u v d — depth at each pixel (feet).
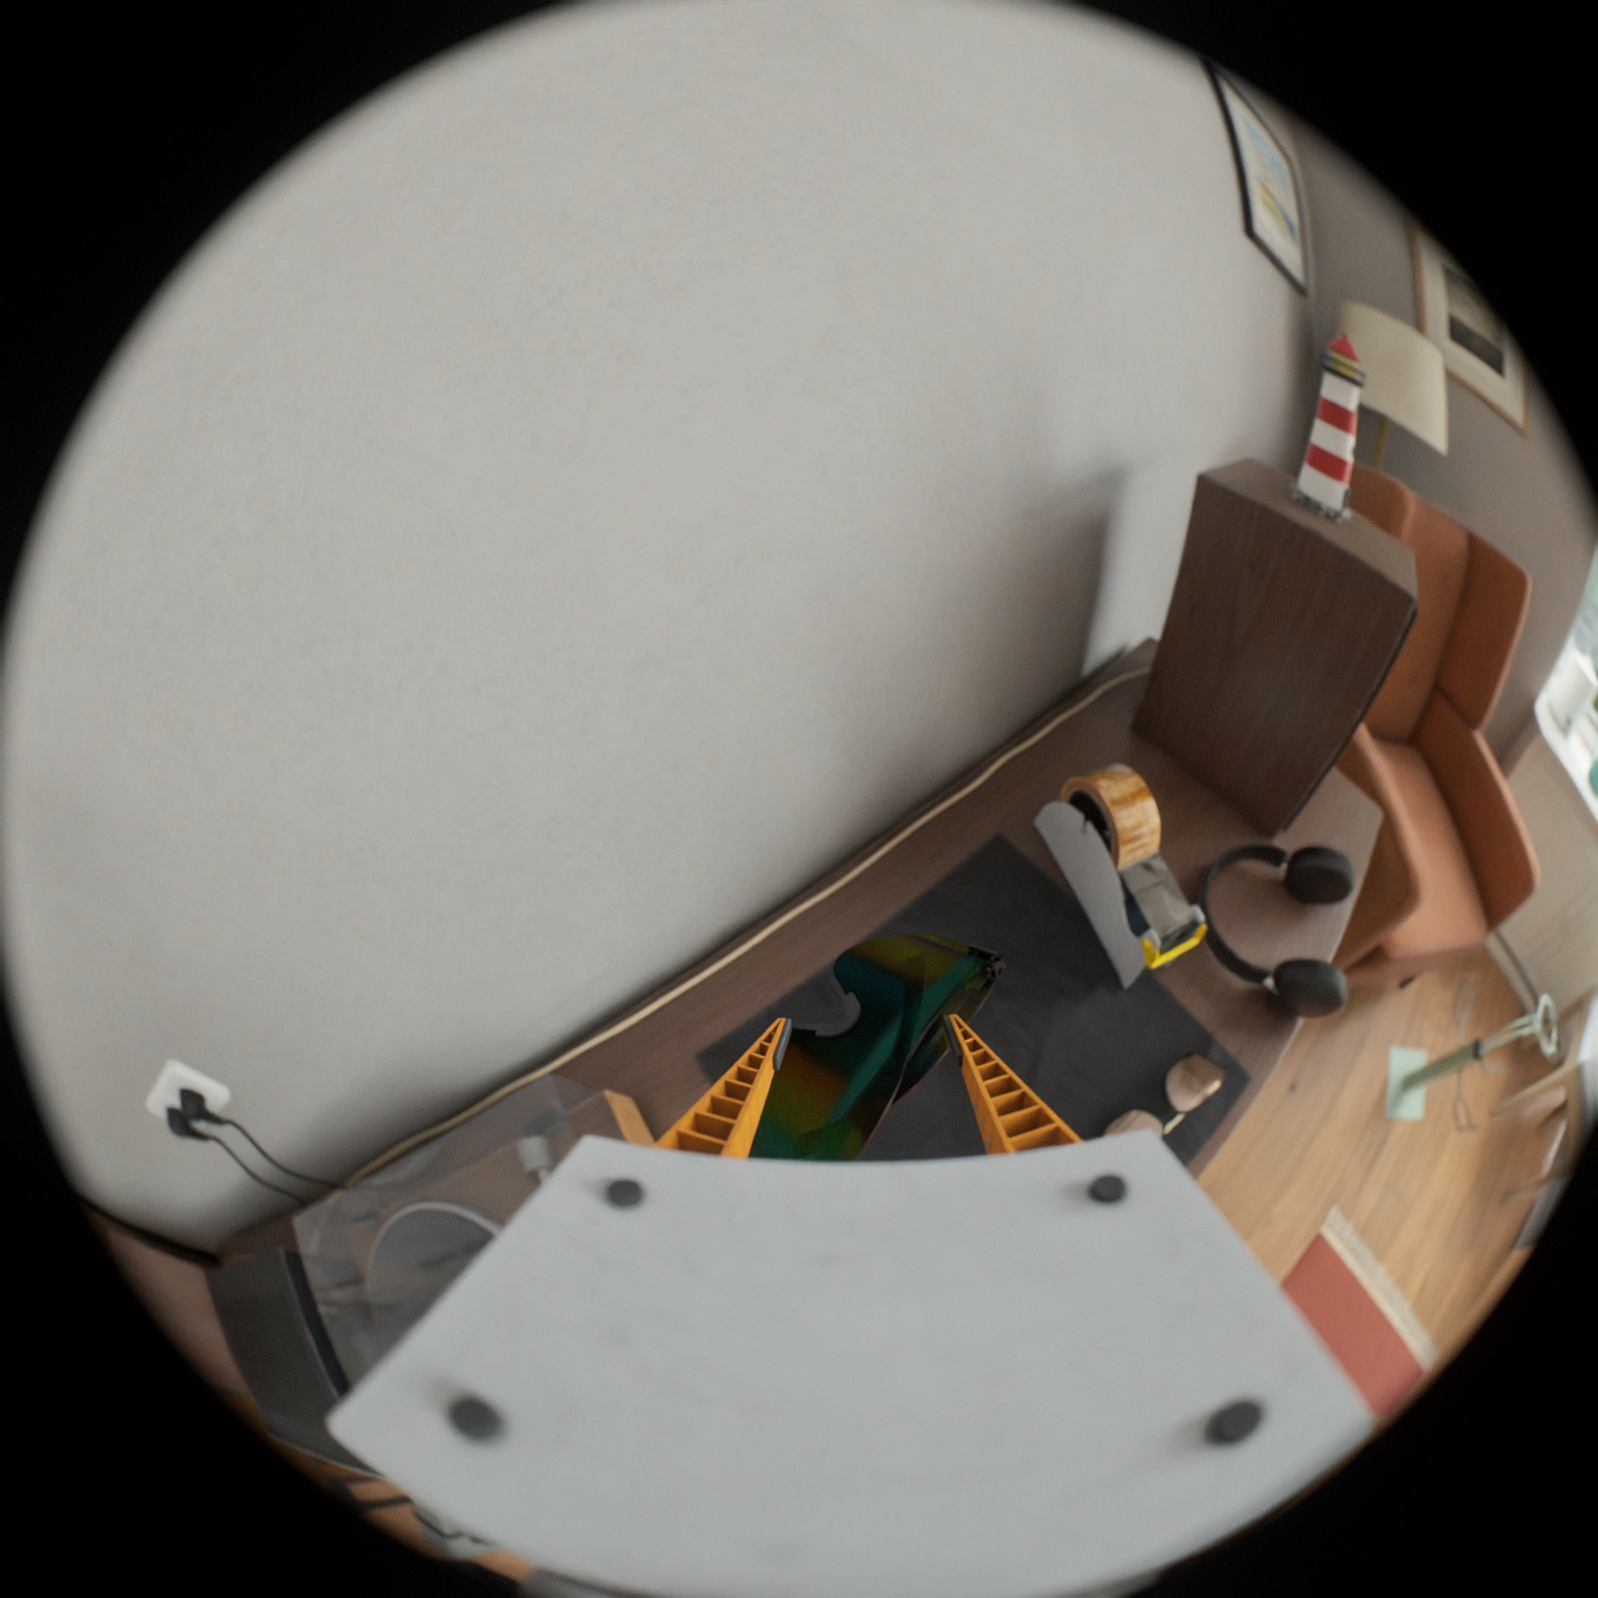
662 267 0.483
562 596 0.785
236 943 0.614
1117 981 1.307
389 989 0.988
